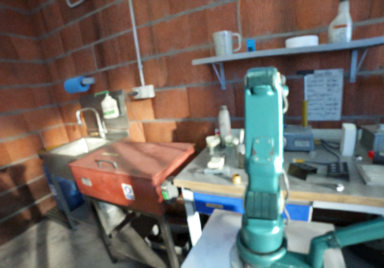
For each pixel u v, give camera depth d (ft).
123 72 5.075
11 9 5.531
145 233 4.686
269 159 1.067
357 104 3.191
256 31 3.502
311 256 1.035
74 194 6.212
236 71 3.916
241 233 1.276
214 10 3.667
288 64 3.473
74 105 6.425
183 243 4.248
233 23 3.616
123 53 4.878
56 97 6.767
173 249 3.303
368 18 2.763
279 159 1.063
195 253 1.599
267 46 3.517
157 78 4.710
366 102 3.122
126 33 4.649
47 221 6.351
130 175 2.904
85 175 3.510
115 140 5.276
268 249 1.142
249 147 1.128
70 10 5.156
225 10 3.586
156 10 4.139
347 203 1.912
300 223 1.755
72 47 5.591
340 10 2.605
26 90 5.893
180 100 4.652
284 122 3.852
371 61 2.913
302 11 3.084
